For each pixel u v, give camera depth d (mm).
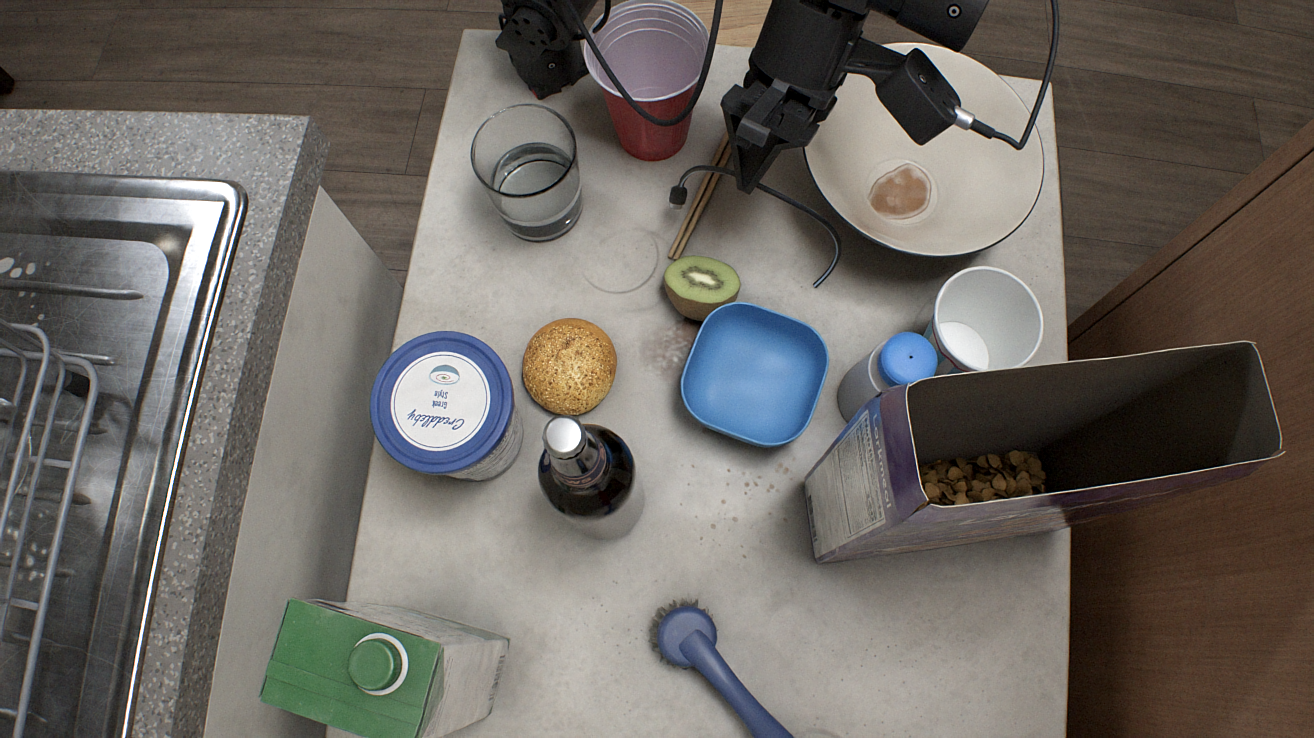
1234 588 484
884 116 700
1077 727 670
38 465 463
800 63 502
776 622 622
